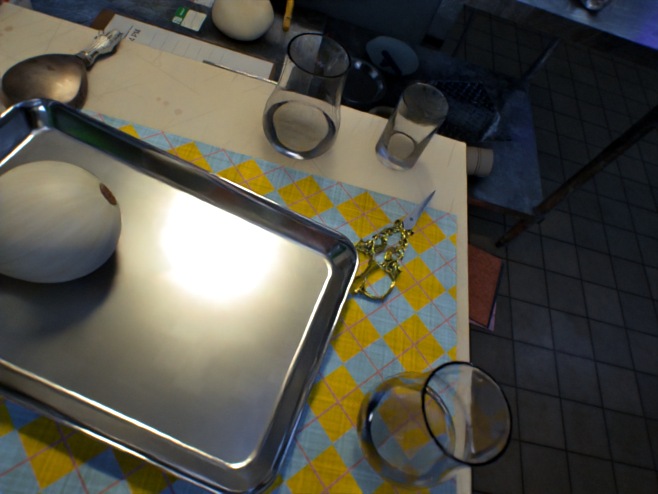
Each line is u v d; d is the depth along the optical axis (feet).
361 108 4.972
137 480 0.857
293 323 1.085
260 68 2.539
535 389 4.668
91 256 0.902
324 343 1.018
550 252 5.673
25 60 1.244
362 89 5.129
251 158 1.306
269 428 0.952
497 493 4.058
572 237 5.900
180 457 0.865
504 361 4.743
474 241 5.461
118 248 1.072
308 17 2.900
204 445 0.911
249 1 2.532
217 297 1.071
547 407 4.599
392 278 1.206
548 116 7.105
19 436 0.847
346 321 1.124
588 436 4.550
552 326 5.116
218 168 1.260
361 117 1.515
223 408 0.954
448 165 1.502
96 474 0.847
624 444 4.602
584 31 2.948
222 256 1.127
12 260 0.836
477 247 5.426
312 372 0.980
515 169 5.088
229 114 1.380
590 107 7.519
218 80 1.440
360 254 1.233
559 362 4.901
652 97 8.169
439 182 1.452
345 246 1.172
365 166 1.409
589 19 2.948
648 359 5.213
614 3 3.161
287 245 1.188
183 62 1.442
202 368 0.984
